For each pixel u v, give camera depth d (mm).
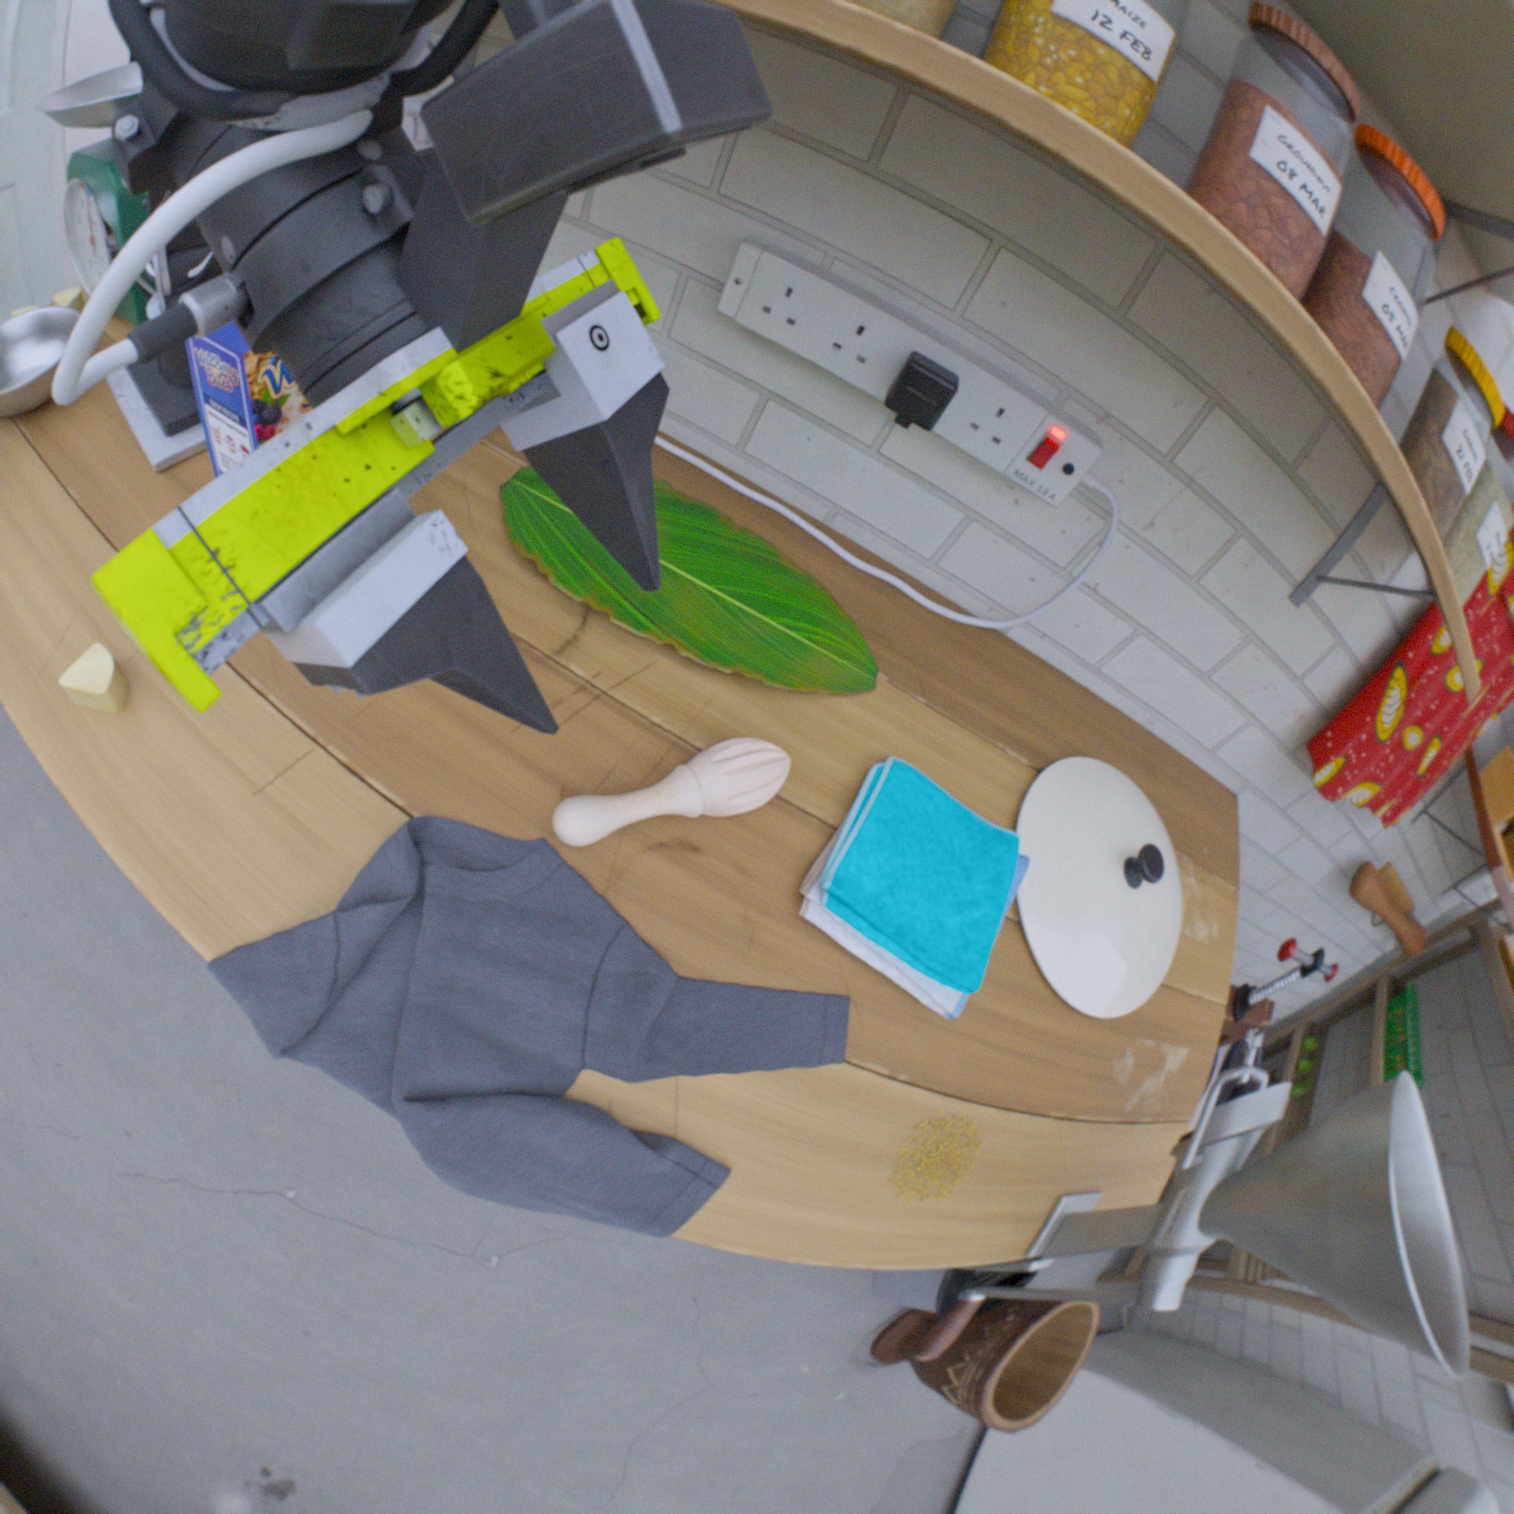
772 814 410
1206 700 498
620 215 546
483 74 77
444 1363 294
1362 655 343
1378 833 351
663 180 507
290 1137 663
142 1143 510
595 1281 572
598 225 562
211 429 349
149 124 101
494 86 78
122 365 106
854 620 551
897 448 550
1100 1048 304
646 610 482
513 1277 554
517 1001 294
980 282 431
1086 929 357
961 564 581
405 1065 243
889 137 401
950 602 601
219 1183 525
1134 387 405
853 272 479
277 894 298
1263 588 408
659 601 496
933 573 603
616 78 70
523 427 195
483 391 132
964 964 331
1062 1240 143
